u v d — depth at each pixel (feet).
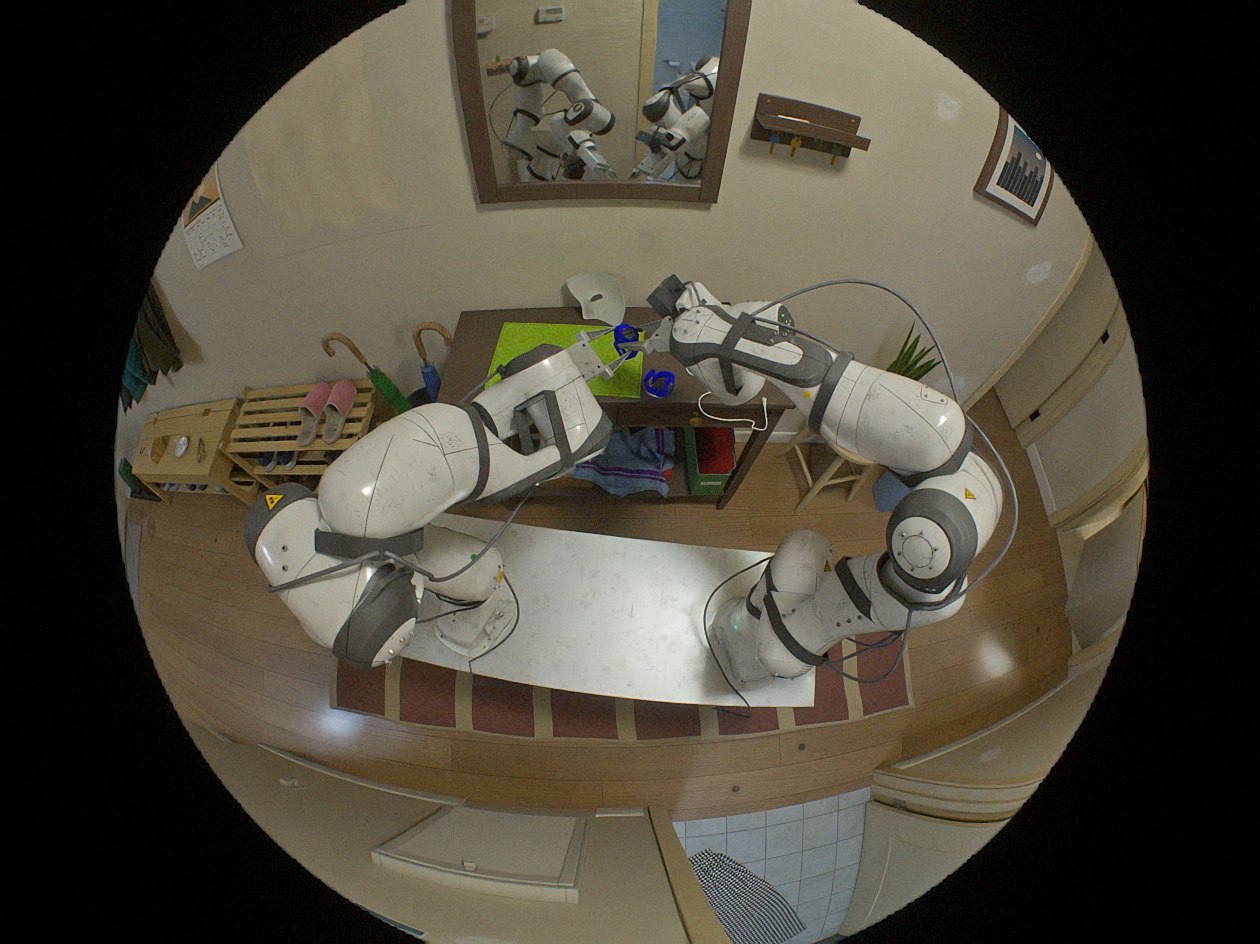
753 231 3.320
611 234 3.365
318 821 2.245
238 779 2.057
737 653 2.888
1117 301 3.066
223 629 4.653
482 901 1.763
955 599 1.286
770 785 4.354
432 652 3.035
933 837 2.595
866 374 1.529
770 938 3.116
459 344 3.788
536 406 1.961
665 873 2.443
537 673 3.024
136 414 4.554
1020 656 4.941
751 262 3.620
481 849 2.471
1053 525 5.922
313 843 1.717
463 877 1.935
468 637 2.903
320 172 2.416
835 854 3.822
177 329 3.346
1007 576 5.581
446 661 3.014
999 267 3.251
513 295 3.919
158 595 4.568
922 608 1.388
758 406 3.636
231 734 3.859
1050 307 3.502
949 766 3.533
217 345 3.851
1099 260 3.247
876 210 2.993
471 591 2.138
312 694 4.488
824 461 6.405
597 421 2.031
